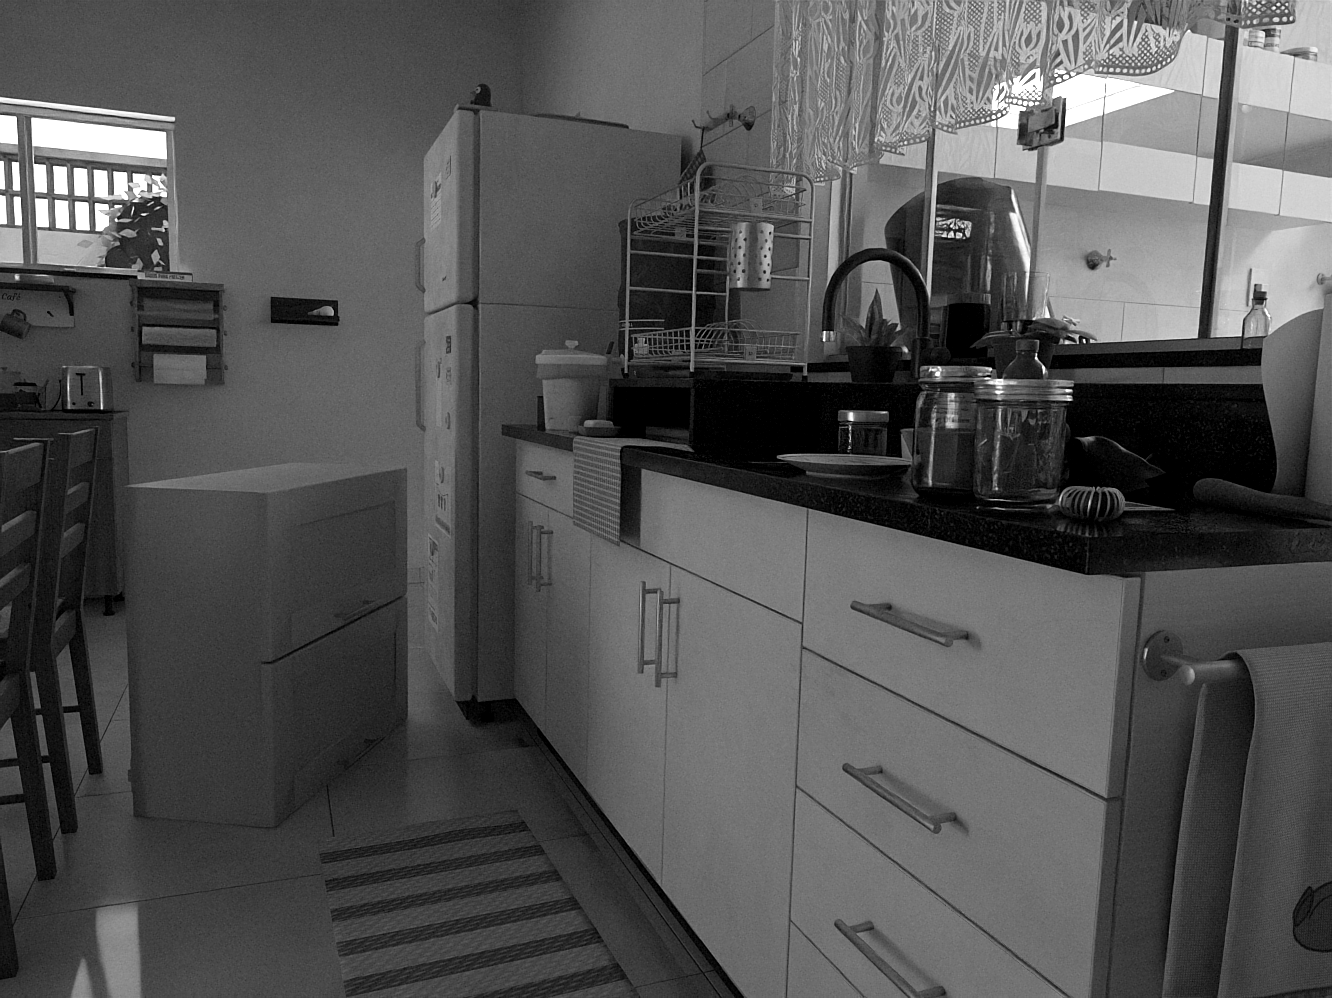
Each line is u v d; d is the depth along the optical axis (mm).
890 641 1074
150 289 4348
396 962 1693
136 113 4270
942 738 993
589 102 3856
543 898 1918
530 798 2393
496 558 2845
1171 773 819
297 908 1866
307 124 4515
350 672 2553
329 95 4534
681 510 1619
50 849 1944
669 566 1672
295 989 1618
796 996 1286
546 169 2765
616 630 1940
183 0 4275
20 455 1670
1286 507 917
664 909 1897
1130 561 773
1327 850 788
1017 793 893
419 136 4701
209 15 4318
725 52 2689
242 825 2204
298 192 4535
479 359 2762
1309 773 777
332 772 2461
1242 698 802
